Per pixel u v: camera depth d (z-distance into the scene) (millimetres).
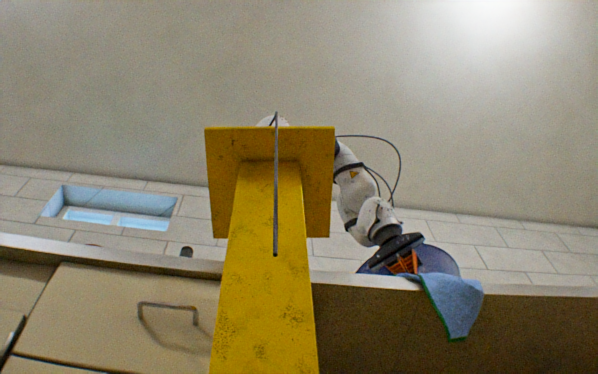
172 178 2400
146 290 800
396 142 2352
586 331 984
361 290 885
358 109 2265
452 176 2453
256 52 2119
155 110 2227
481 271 2096
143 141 2299
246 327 472
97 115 2222
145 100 2201
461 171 2441
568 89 2236
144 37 2059
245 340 456
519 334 969
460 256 2186
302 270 556
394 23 2075
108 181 2337
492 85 2223
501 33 2100
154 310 761
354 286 880
